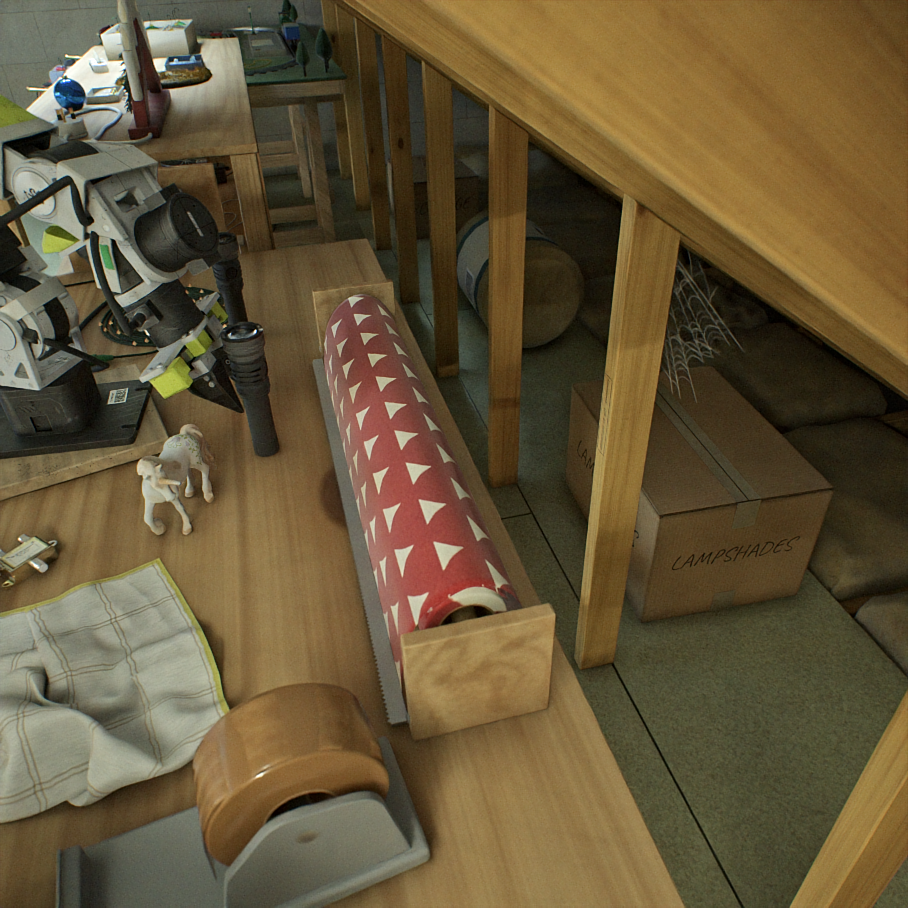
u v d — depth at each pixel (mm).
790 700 1388
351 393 745
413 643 454
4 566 643
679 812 1222
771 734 1332
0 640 594
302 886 412
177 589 633
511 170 1466
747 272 1019
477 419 2199
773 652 1478
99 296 1152
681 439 1567
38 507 732
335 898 422
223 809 368
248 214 1285
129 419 812
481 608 535
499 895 428
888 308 324
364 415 697
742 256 1002
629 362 1057
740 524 1429
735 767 1283
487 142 4614
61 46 3807
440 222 2110
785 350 2378
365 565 639
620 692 1413
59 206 611
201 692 547
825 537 1665
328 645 581
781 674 1435
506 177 1471
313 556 663
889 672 1431
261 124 4242
